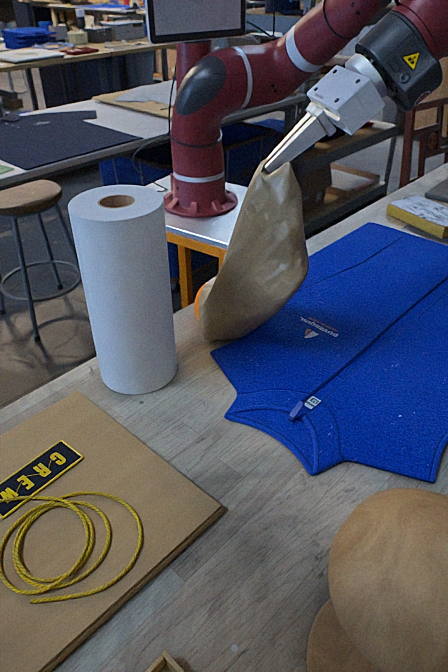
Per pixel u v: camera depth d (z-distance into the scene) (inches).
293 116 104.26
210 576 21.74
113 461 26.07
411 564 13.44
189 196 53.50
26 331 97.63
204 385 31.41
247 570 21.94
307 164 116.10
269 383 31.02
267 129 106.24
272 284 28.86
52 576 21.23
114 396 30.66
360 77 24.34
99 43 158.97
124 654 19.30
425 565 13.37
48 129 81.88
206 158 51.22
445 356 33.00
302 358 32.85
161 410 29.70
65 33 170.92
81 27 172.77
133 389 30.50
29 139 77.46
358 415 28.83
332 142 127.20
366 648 14.13
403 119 199.48
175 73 49.32
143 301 27.25
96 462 26.02
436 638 12.70
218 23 46.81
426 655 12.88
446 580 13.06
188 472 26.13
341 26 40.68
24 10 319.54
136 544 22.38
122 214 24.83
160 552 22.07
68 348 93.33
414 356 33.01
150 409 29.77
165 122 85.53
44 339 95.56
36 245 126.66
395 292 39.26
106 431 27.72
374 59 24.41
